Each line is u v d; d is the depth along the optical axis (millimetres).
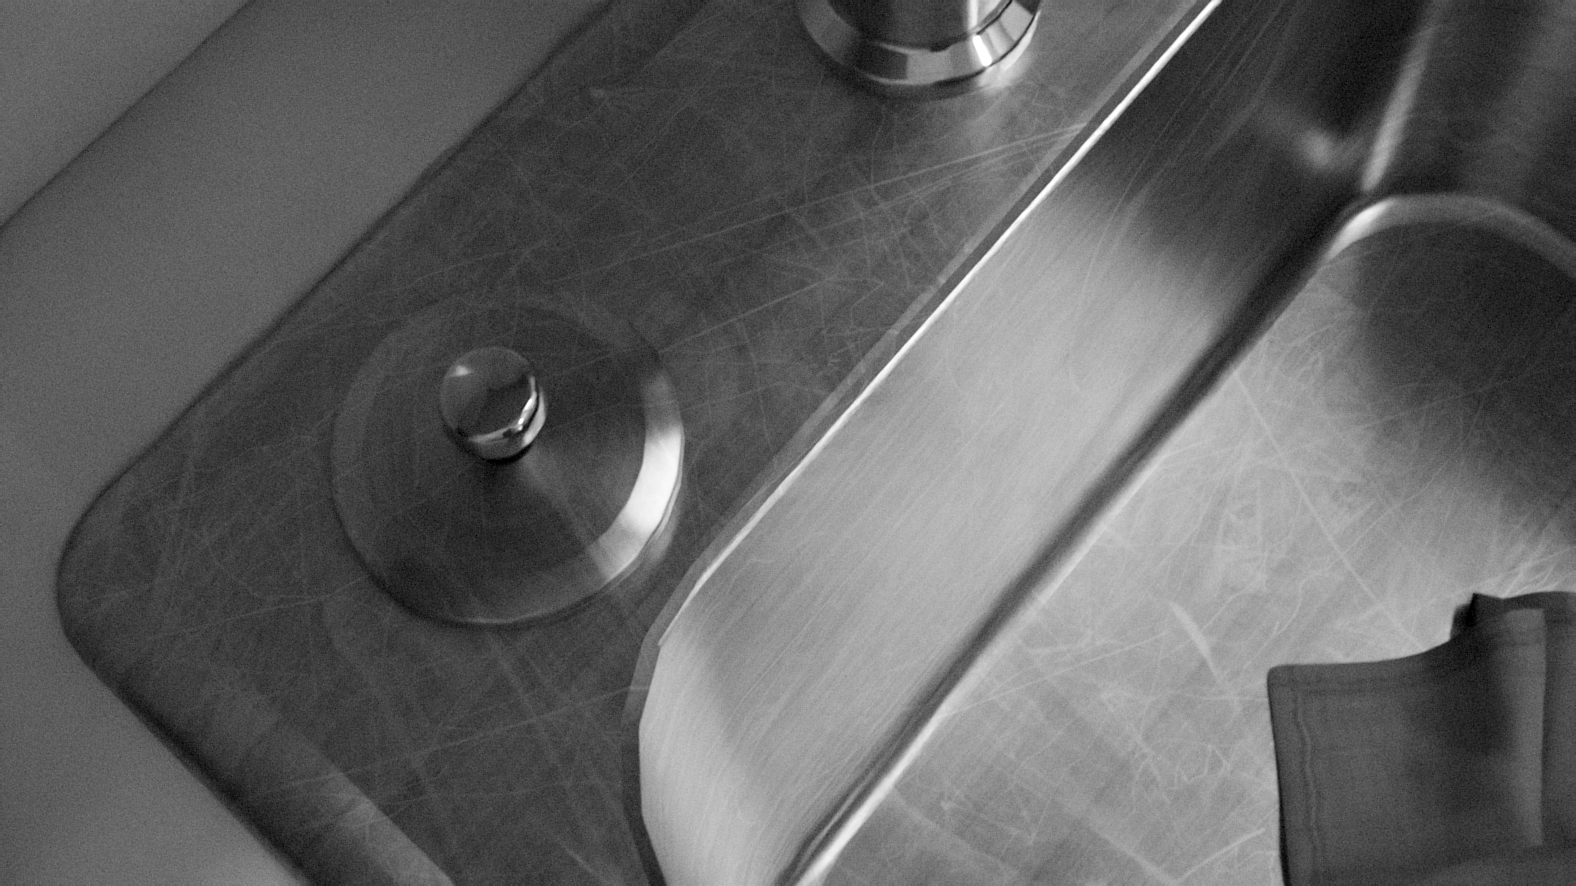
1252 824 549
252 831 381
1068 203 444
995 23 436
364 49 453
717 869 471
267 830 379
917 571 496
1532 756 531
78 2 417
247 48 454
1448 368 601
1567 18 558
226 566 401
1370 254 618
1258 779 554
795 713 482
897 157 433
